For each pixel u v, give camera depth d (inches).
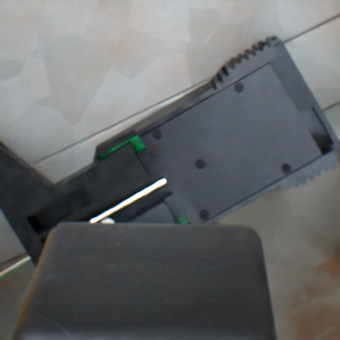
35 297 5.01
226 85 11.30
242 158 11.39
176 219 11.61
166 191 11.65
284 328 12.36
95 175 11.42
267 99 11.31
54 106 12.12
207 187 11.44
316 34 11.83
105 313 4.81
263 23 11.95
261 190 11.43
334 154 11.36
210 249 5.51
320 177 12.13
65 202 11.74
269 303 5.00
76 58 12.05
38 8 11.99
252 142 11.37
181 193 11.46
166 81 12.05
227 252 5.47
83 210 11.47
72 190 11.45
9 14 12.01
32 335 4.69
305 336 12.36
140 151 11.55
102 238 5.68
